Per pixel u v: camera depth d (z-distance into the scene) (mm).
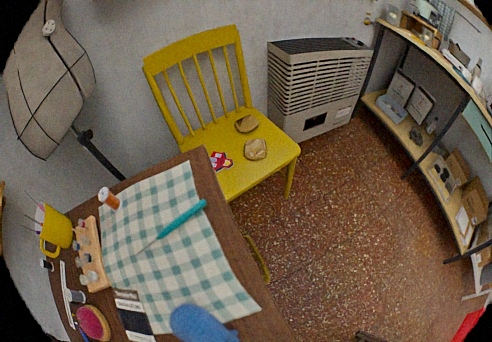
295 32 677
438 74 761
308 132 1057
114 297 171
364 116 1419
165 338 147
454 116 496
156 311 172
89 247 201
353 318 641
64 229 197
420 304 547
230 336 144
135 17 356
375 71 1113
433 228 834
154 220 251
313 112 923
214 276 209
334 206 1022
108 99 533
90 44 318
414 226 879
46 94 147
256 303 189
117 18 315
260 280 207
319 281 799
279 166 655
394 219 932
